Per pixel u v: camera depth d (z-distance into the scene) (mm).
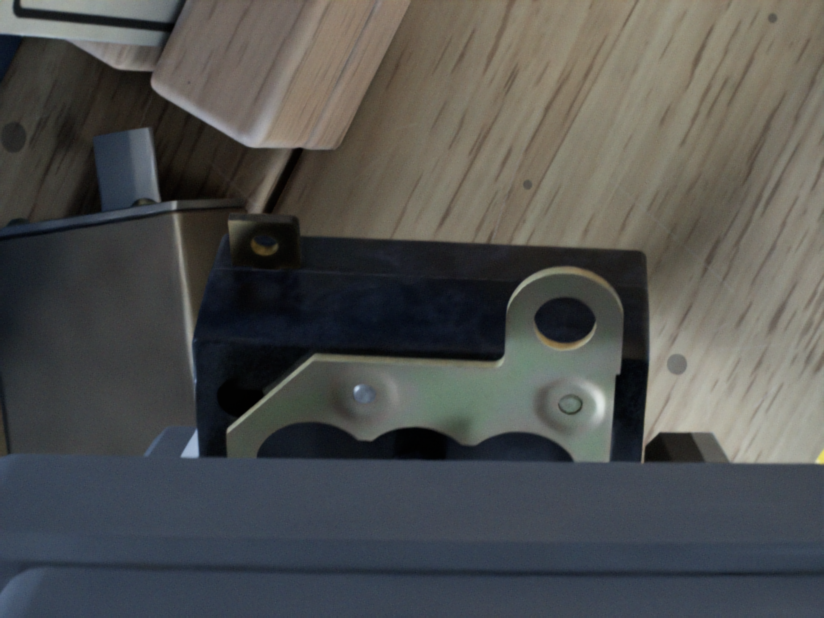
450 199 380
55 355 381
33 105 415
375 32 372
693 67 360
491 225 377
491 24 374
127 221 373
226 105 357
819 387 355
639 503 196
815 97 352
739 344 360
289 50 351
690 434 268
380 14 370
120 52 365
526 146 373
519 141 374
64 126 412
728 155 359
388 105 384
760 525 190
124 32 350
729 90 358
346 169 388
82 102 410
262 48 353
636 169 366
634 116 365
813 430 356
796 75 353
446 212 381
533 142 373
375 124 385
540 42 371
